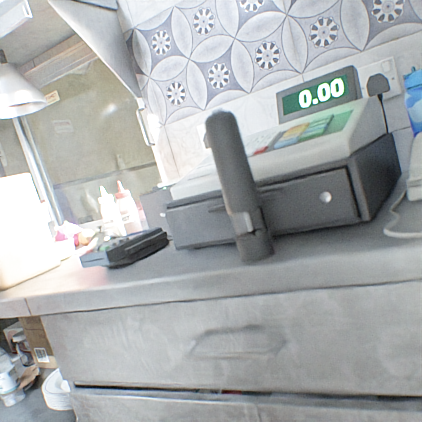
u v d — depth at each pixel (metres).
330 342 0.557
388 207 0.692
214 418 0.686
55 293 0.785
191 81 1.237
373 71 0.984
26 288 0.917
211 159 0.889
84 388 0.859
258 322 0.601
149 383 0.775
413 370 0.514
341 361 0.556
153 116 1.328
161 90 1.292
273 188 0.662
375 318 0.520
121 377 0.767
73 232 1.405
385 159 0.803
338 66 1.044
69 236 1.398
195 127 1.268
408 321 0.503
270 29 1.097
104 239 1.102
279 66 1.110
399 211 0.646
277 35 1.093
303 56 1.076
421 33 0.946
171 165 1.343
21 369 1.537
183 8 1.194
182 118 1.282
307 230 0.693
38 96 1.315
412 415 0.529
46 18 1.197
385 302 0.510
